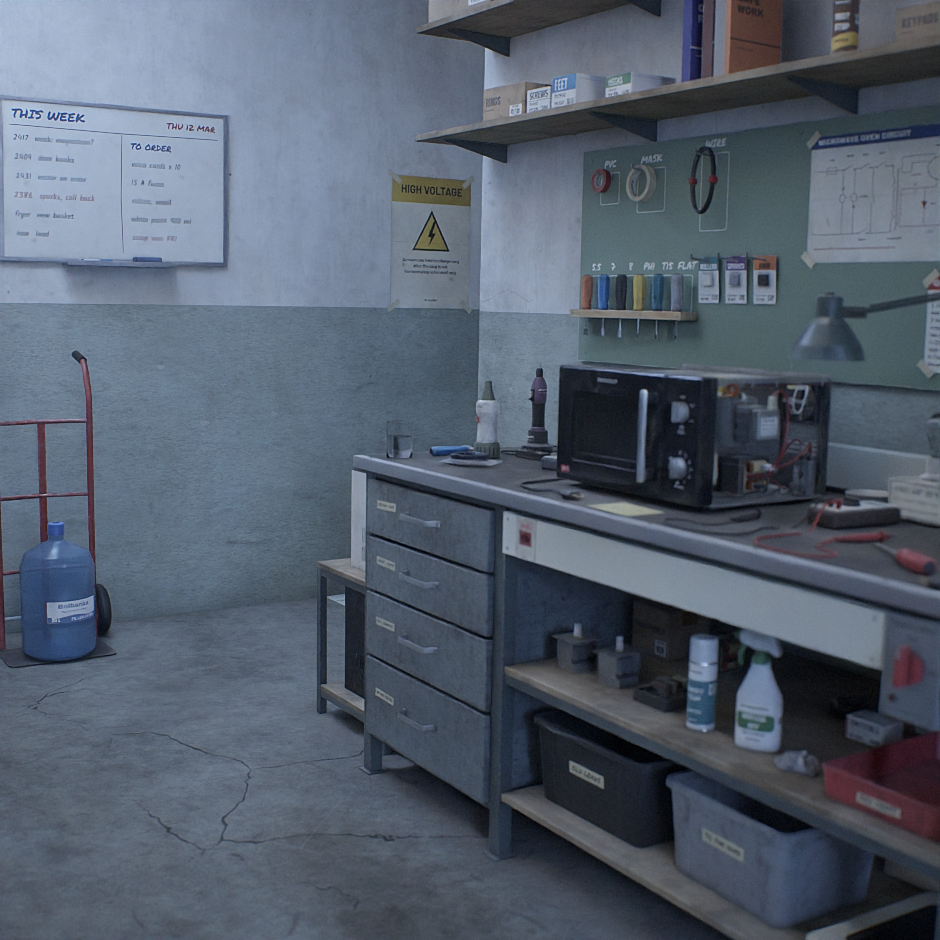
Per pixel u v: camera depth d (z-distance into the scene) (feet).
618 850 8.734
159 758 11.802
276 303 17.490
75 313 15.988
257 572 17.840
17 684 13.936
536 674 9.398
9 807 10.549
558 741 9.393
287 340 17.651
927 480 8.204
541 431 11.866
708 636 8.186
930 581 6.256
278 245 17.398
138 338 16.481
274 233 17.343
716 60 9.511
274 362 17.585
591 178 12.005
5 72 15.141
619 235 11.706
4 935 8.397
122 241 16.161
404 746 10.857
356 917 8.813
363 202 18.029
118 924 8.610
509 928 8.700
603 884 9.400
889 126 9.055
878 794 6.755
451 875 9.508
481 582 9.671
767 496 8.938
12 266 15.486
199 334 16.934
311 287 17.751
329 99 17.538
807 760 7.482
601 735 9.992
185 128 16.425
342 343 18.128
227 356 17.193
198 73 16.467
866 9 9.219
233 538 17.574
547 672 9.455
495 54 13.330
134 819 10.390
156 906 8.890
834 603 6.736
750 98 9.904
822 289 9.688
